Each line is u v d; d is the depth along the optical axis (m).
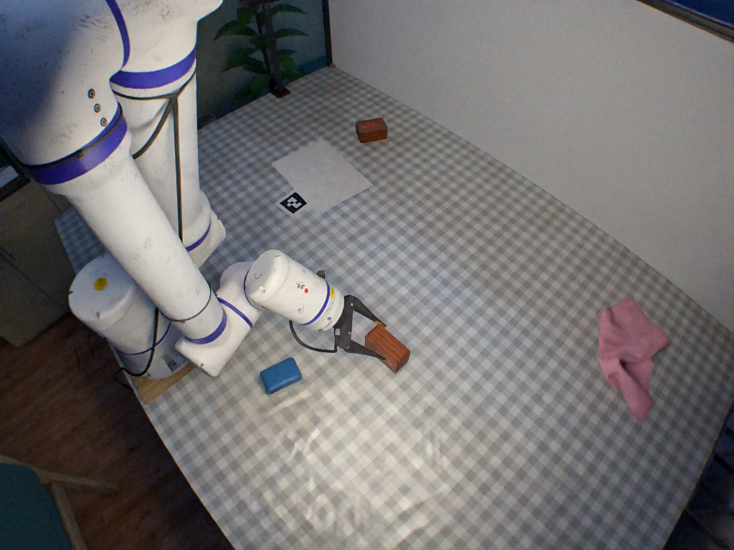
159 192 0.576
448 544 0.706
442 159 1.301
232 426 0.843
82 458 1.469
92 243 1.137
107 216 0.381
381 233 1.131
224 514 0.740
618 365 0.848
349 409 0.863
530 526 0.715
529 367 0.906
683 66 0.685
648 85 0.774
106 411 1.590
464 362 0.918
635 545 0.671
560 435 0.815
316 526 0.731
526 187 1.229
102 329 0.692
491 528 0.719
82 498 1.376
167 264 0.486
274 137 1.381
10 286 1.464
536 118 1.082
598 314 0.967
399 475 0.785
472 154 1.315
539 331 0.956
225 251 1.106
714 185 0.776
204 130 1.423
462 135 1.353
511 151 1.231
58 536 0.844
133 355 0.806
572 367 0.901
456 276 1.049
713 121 0.700
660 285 1.020
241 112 1.477
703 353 0.900
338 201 1.201
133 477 1.440
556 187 1.177
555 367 0.903
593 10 0.762
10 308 1.521
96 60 0.275
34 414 1.563
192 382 0.898
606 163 0.991
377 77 1.493
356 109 1.464
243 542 0.710
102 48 0.273
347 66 1.584
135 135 0.452
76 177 0.317
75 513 1.339
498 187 1.228
